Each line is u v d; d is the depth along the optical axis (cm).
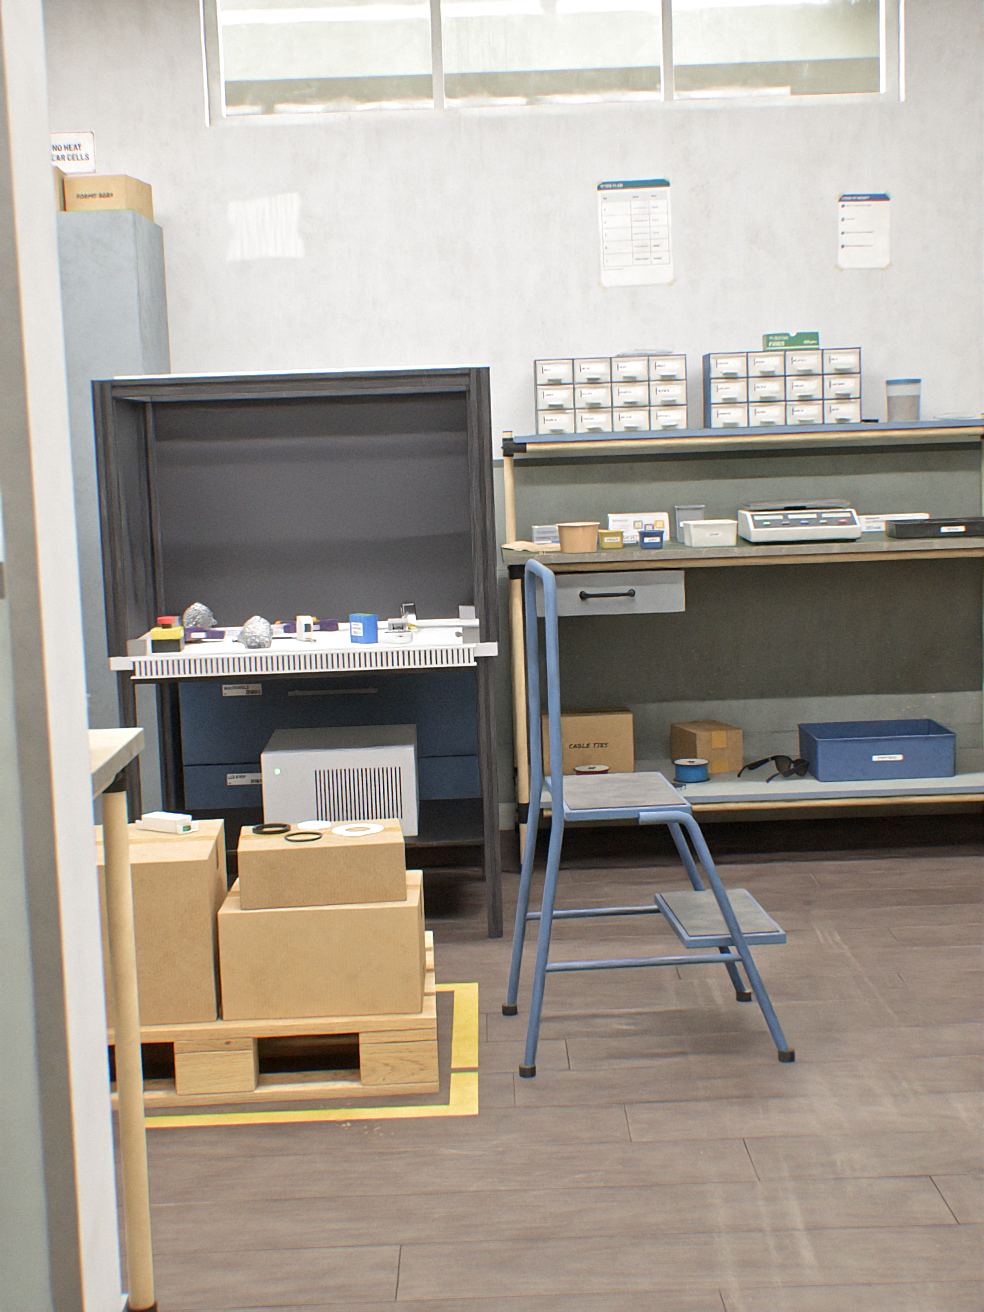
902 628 564.8
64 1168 130.4
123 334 505.2
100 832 367.3
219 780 516.2
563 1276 267.7
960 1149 309.0
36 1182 130.7
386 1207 293.8
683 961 350.7
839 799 508.8
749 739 568.3
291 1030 341.2
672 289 552.9
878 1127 319.7
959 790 507.9
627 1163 307.8
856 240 551.6
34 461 125.7
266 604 498.0
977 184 550.2
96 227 501.9
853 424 536.3
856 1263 268.7
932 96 547.3
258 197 548.9
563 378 535.8
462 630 438.2
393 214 549.8
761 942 353.4
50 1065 129.6
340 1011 344.2
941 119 548.0
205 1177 308.5
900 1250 272.4
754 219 550.8
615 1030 375.8
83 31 543.3
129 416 477.2
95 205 516.2
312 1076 349.2
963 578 563.2
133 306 504.3
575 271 552.1
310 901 343.7
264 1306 262.0
